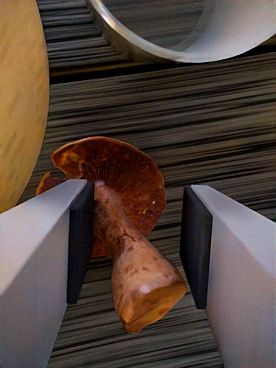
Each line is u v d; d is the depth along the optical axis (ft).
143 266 0.299
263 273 0.171
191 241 0.317
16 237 0.193
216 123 0.458
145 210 0.441
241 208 0.284
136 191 0.427
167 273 0.299
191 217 0.323
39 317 0.195
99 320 0.478
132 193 0.425
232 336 0.216
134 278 0.293
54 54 0.425
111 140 0.406
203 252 0.278
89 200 0.333
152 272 0.295
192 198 0.326
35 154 0.274
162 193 0.441
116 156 0.415
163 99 0.446
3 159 0.252
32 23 0.253
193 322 0.493
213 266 0.267
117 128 0.445
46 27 0.420
